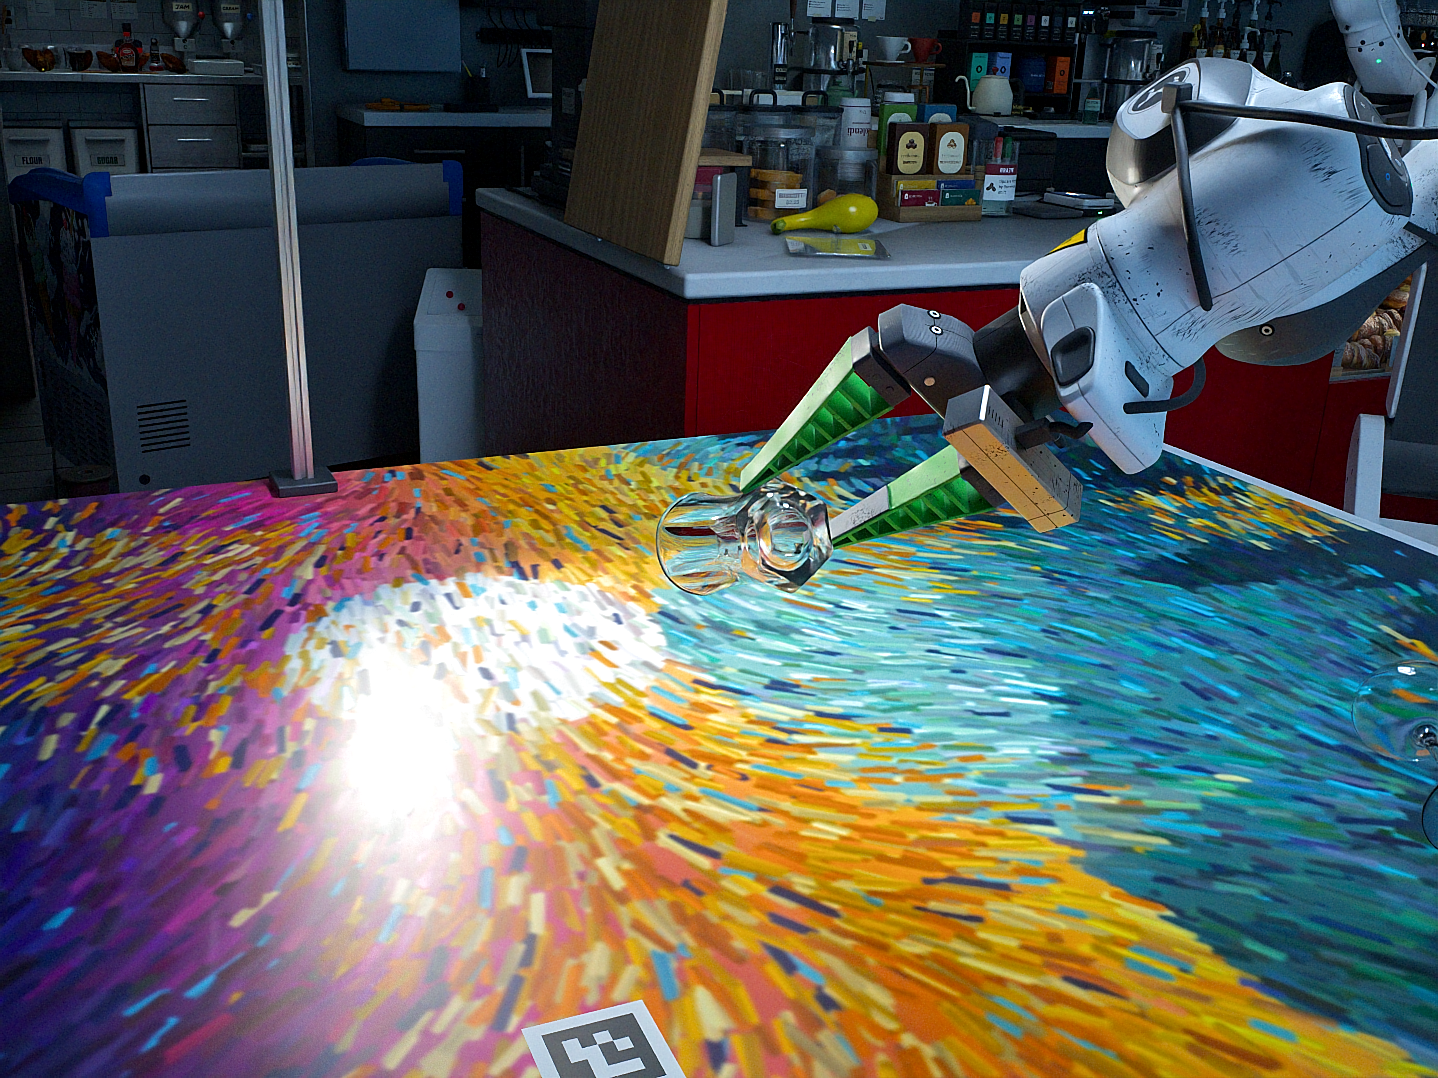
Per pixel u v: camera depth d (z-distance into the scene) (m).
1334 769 0.957
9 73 6.563
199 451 3.452
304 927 0.749
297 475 1.428
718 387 2.107
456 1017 0.686
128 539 1.284
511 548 1.299
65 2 7.174
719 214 2.265
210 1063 0.649
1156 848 0.854
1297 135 0.638
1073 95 5.520
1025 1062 0.671
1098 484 1.557
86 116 7.385
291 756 0.921
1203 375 0.706
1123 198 0.754
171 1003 0.687
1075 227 2.703
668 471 1.543
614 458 1.582
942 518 0.813
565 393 2.594
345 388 3.660
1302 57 6.334
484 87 4.728
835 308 2.149
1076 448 1.693
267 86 1.297
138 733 0.942
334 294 3.564
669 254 2.006
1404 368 2.316
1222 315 0.674
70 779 0.882
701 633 1.133
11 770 0.890
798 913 0.778
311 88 4.589
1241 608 1.227
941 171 2.727
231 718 0.967
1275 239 0.643
